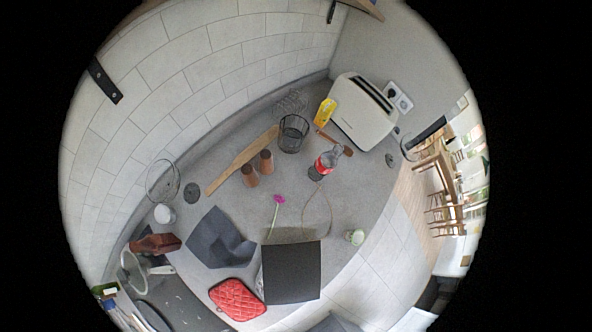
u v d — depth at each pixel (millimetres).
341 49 393
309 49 347
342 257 343
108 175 148
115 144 139
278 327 848
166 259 303
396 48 186
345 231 365
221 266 298
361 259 1117
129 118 143
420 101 255
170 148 302
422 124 306
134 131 172
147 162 257
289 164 424
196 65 187
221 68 238
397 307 751
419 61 138
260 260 338
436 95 161
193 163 413
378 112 288
